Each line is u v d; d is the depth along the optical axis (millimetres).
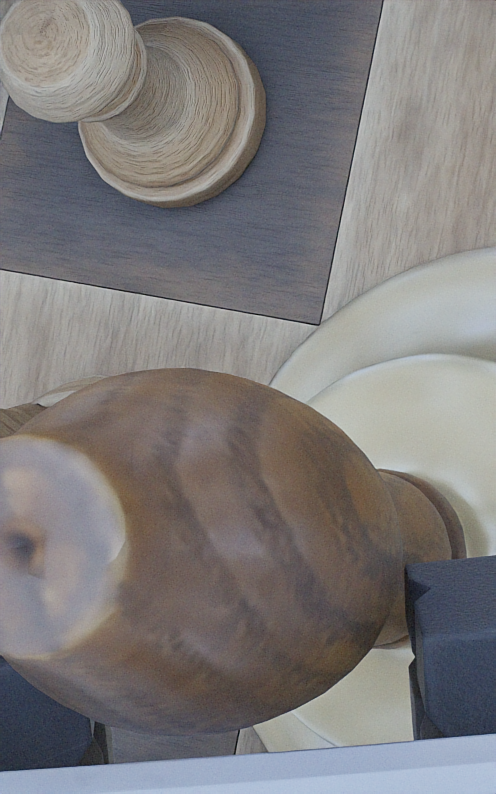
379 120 284
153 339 291
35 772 126
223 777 123
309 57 288
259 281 287
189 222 291
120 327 293
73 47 247
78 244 296
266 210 288
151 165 281
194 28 284
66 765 162
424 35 283
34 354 297
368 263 283
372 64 285
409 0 284
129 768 126
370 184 283
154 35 282
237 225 289
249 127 283
